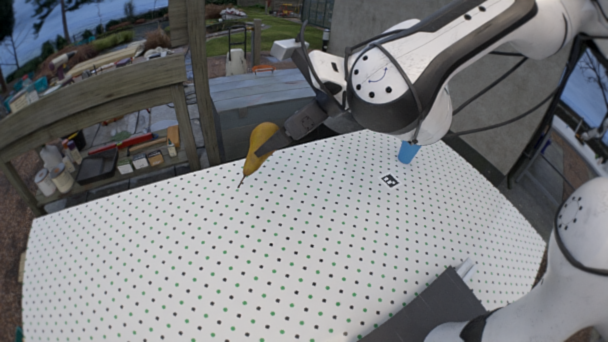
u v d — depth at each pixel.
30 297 0.200
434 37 0.159
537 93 1.153
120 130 1.970
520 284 0.367
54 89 0.664
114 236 0.410
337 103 0.319
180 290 0.359
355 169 0.672
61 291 0.262
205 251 0.432
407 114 0.181
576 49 0.654
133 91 0.890
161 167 1.321
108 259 0.364
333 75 0.299
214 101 1.324
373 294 0.392
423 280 0.413
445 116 0.230
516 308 0.142
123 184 1.451
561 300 0.069
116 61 1.756
